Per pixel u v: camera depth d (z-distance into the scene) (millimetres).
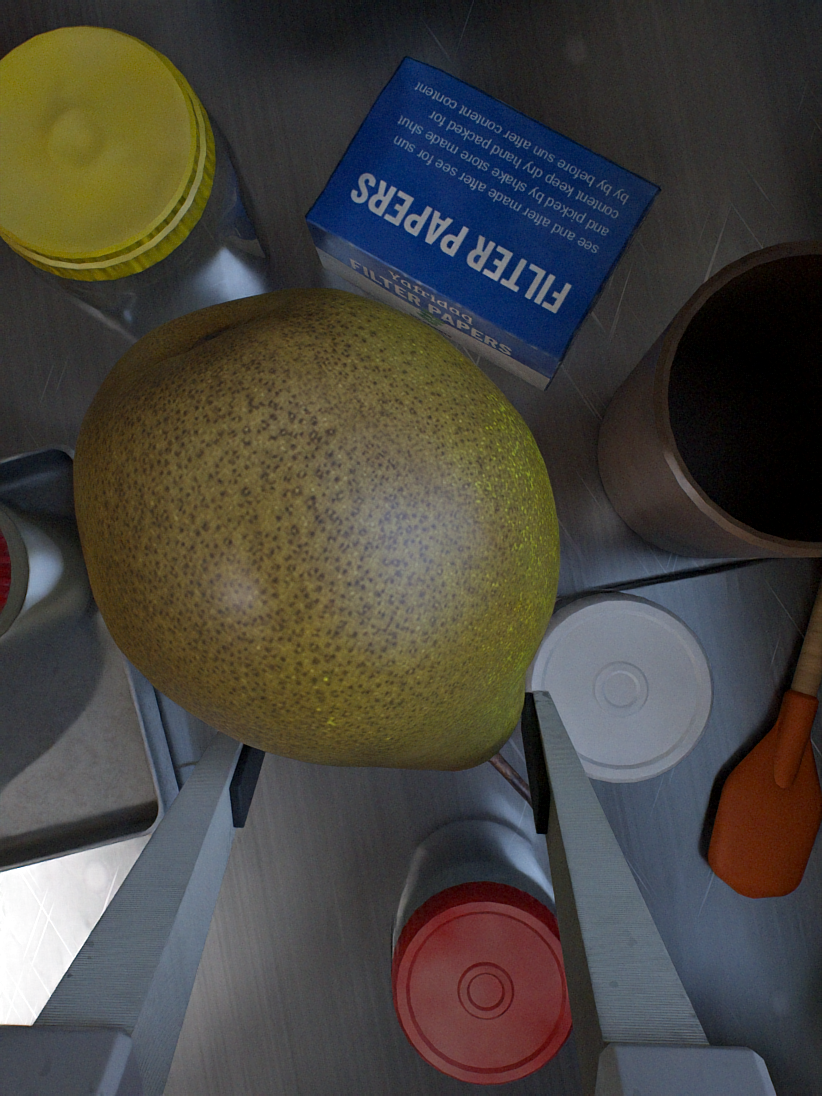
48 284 446
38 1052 99
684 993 110
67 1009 108
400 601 116
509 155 377
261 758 172
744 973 418
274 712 122
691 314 300
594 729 322
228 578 114
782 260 304
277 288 440
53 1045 100
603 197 374
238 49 446
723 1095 94
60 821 433
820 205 430
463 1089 423
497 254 376
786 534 376
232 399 114
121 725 433
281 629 114
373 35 443
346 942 427
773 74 433
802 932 418
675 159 434
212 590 115
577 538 429
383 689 120
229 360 116
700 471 420
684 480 298
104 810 432
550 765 156
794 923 418
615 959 115
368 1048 425
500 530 122
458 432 121
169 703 436
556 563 138
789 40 433
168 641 122
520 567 126
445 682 125
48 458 426
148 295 443
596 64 437
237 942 430
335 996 427
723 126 433
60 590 390
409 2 442
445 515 118
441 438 120
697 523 318
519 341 376
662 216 433
